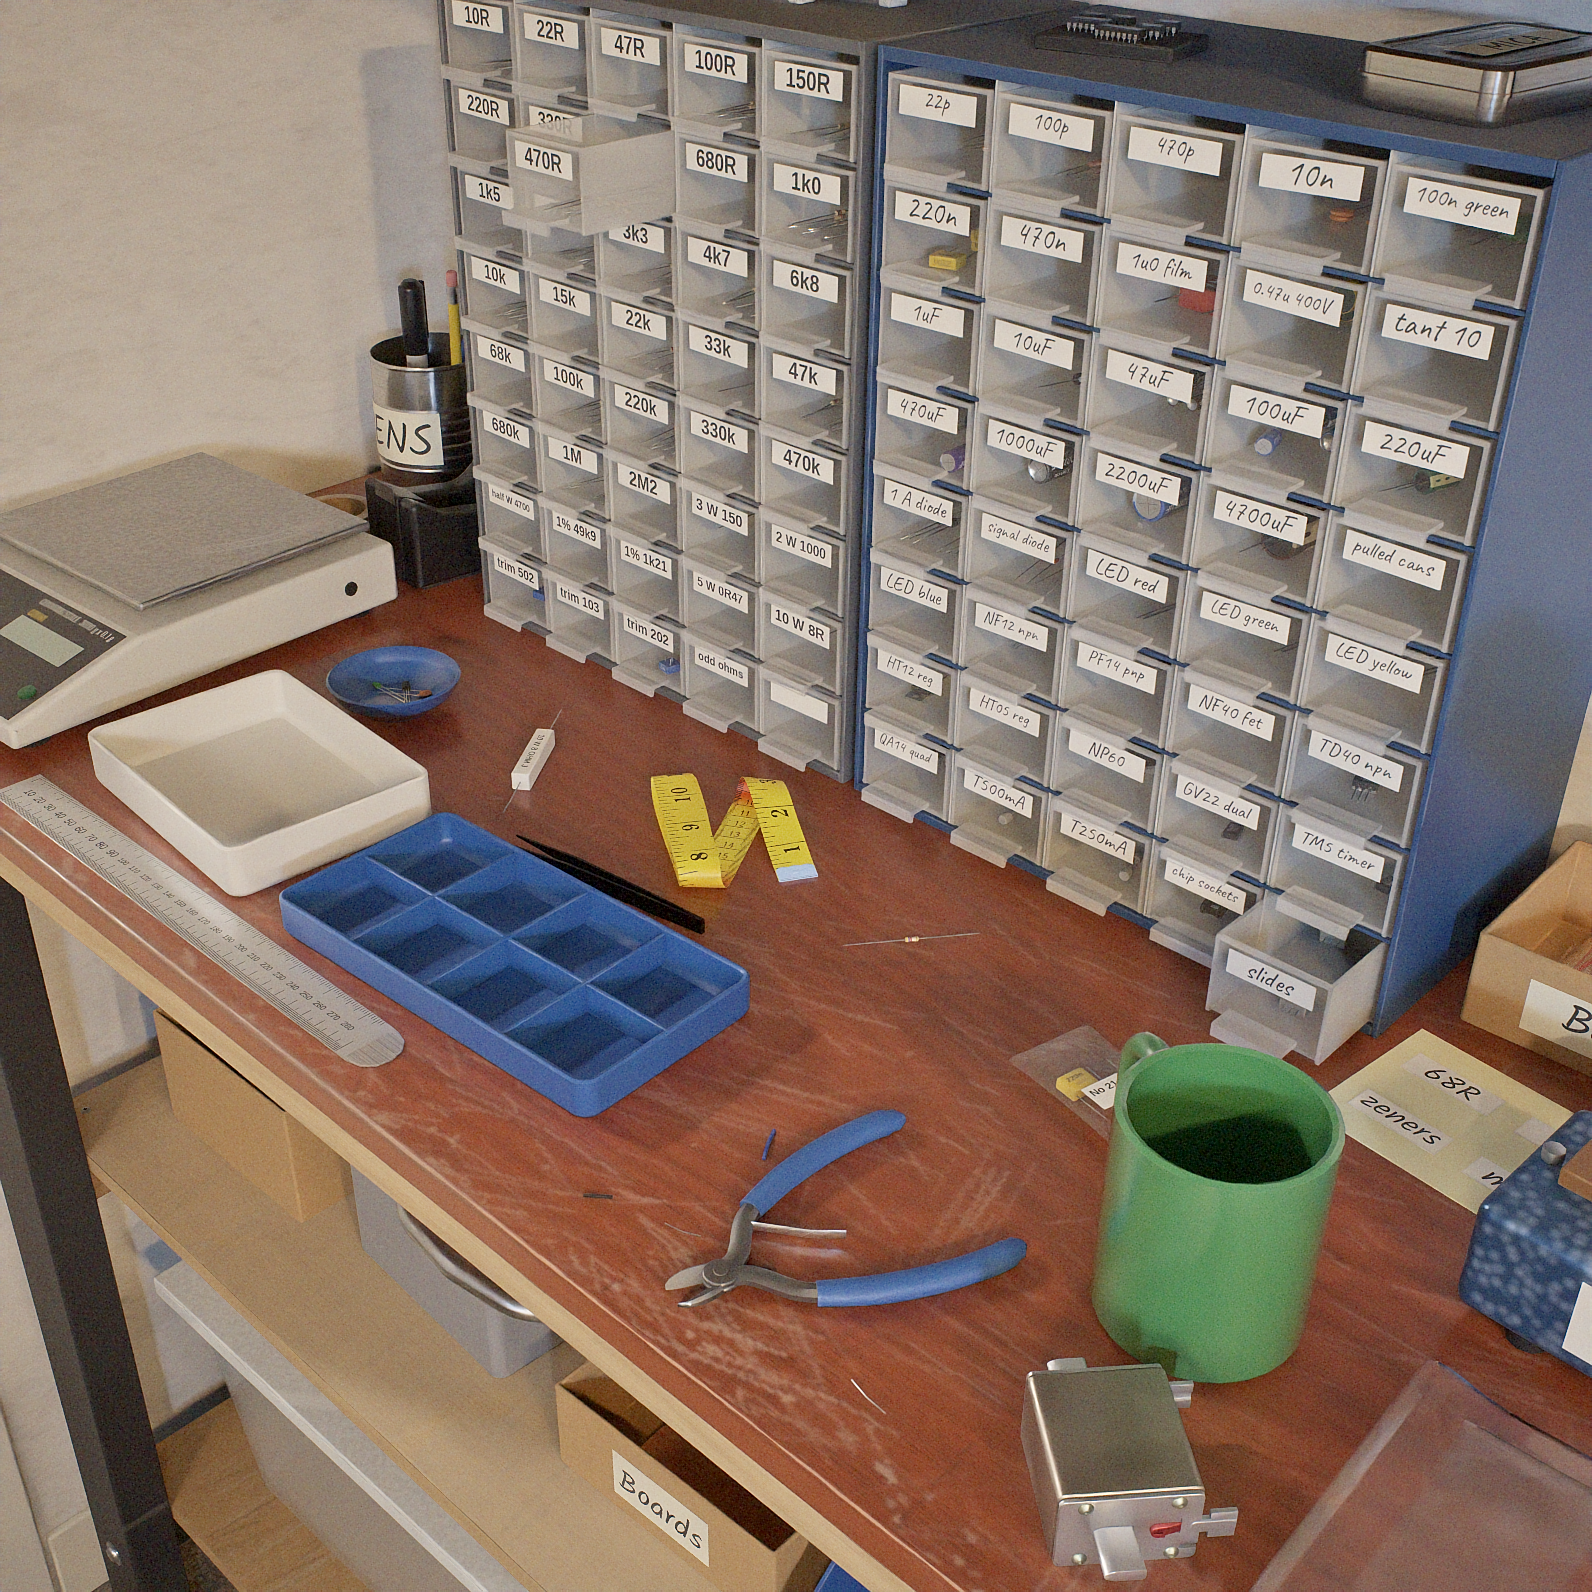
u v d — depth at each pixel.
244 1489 1.446
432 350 1.280
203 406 1.223
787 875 0.890
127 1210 1.427
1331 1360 0.641
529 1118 0.743
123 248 1.145
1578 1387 0.632
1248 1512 0.588
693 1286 0.667
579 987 0.787
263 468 1.273
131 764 0.968
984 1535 0.580
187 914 0.858
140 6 1.098
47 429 1.152
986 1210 0.701
